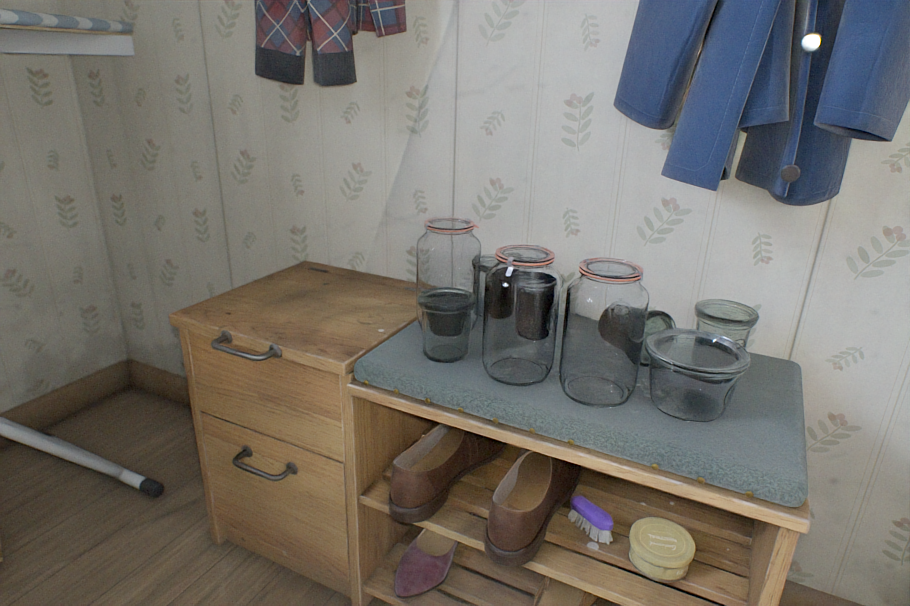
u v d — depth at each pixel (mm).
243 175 1192
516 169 935
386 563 988
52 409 1411
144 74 1225
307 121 1082
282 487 938
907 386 790
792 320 827
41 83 1270
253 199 1201
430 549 995
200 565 1034
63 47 994
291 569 1030
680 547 749
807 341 827
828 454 862
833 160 680
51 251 1354
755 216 806
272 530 987
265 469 943
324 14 838
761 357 819
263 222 1209
